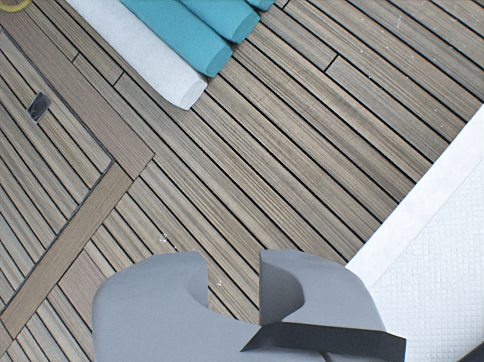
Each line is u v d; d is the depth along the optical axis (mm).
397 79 1447
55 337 1768
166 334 165
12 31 2069
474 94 1361
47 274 1819
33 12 2038
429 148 1388
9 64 2046
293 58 1577
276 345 155
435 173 511
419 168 1391
